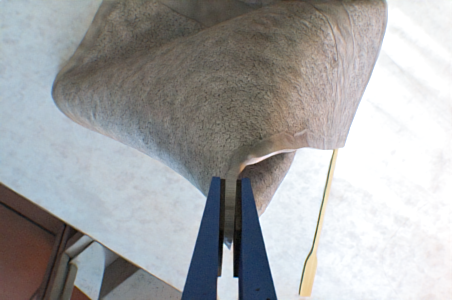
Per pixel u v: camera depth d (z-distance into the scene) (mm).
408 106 592
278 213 626
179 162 390
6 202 1614
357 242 639
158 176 610
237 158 331
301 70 430
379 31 534
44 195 615
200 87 387
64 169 606
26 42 565
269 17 457
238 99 370
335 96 478
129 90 454
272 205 623
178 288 652
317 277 651
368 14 521
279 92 397
